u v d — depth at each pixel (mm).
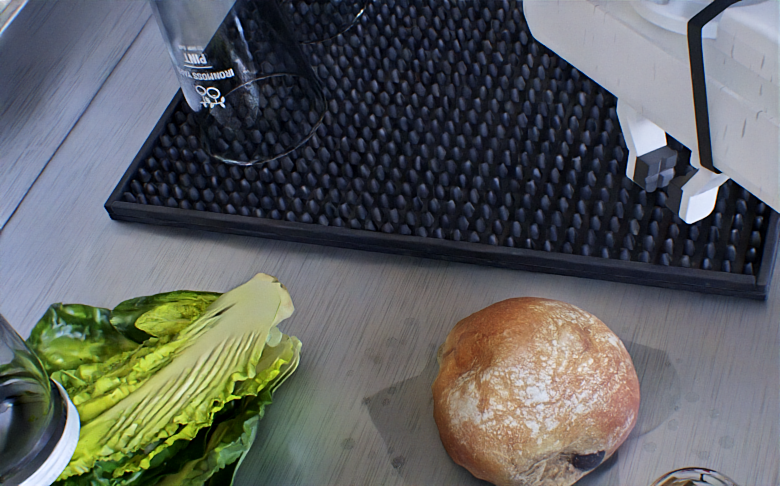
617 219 671
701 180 535
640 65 531
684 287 640
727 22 475
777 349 605
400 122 767
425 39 815
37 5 817
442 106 775
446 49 815
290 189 753
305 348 679
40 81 828
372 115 776
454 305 674
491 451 562
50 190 826
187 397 600
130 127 851
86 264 768
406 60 817
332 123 780
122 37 905
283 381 641
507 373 559
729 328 620
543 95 752
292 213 736
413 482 604
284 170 773
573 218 678
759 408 585
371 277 702
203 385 602
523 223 694
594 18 548
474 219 694
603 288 656
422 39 815
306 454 631
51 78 838
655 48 519
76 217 801
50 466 578
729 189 671
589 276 661
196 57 716
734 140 496
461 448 572
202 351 618
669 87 519
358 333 677
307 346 679
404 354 659
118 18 898
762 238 646
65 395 600
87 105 877
